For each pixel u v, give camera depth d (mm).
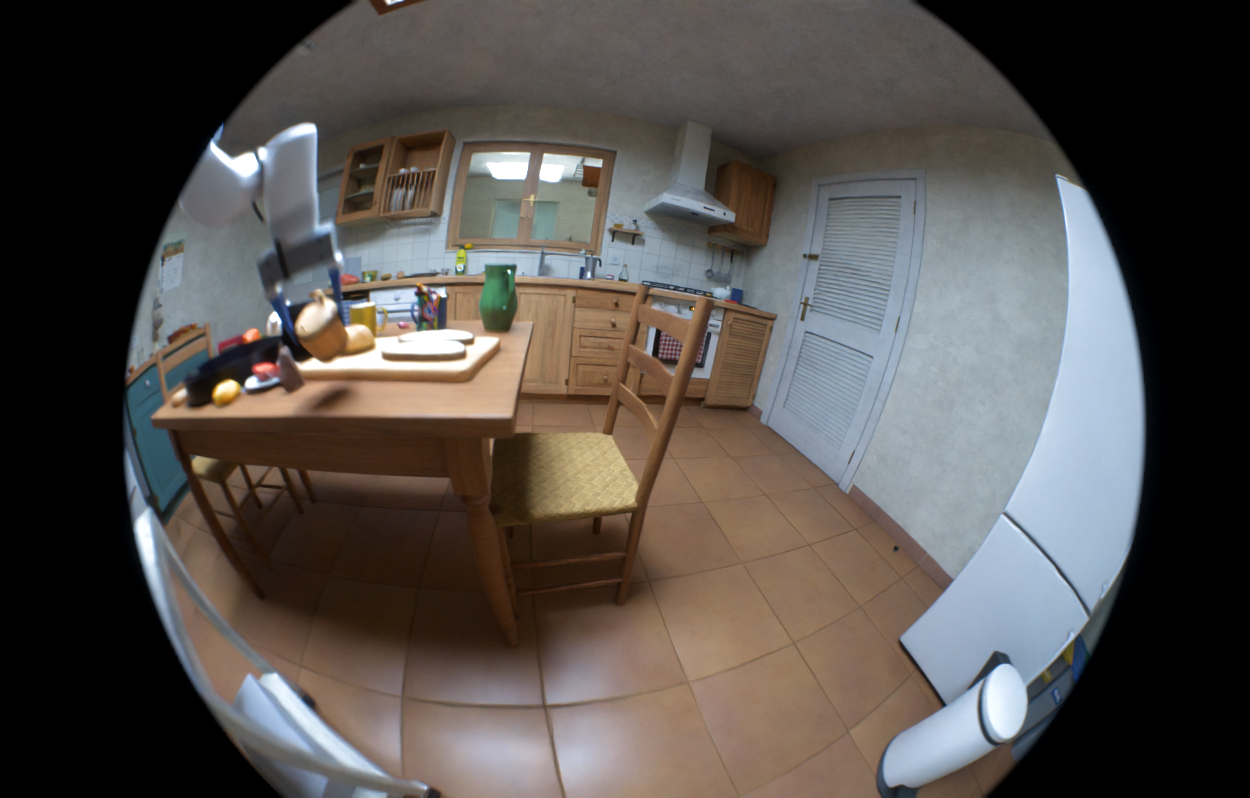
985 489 810
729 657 776
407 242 1841
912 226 1055
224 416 196
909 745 283
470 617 772
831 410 1864
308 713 181
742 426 2427
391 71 569
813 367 2028
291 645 378
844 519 1463
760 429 2429
